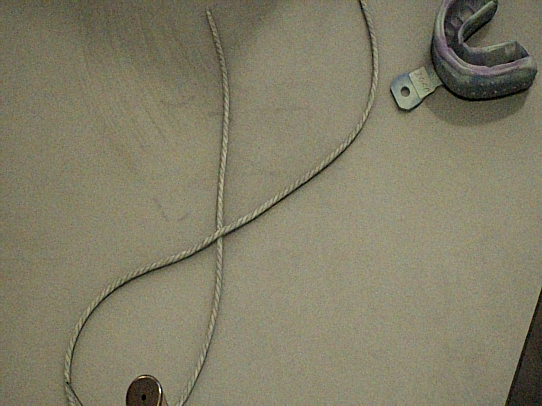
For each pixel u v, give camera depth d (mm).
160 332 547
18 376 544
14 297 564
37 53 634
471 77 569
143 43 630
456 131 583
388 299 543
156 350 543
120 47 630
